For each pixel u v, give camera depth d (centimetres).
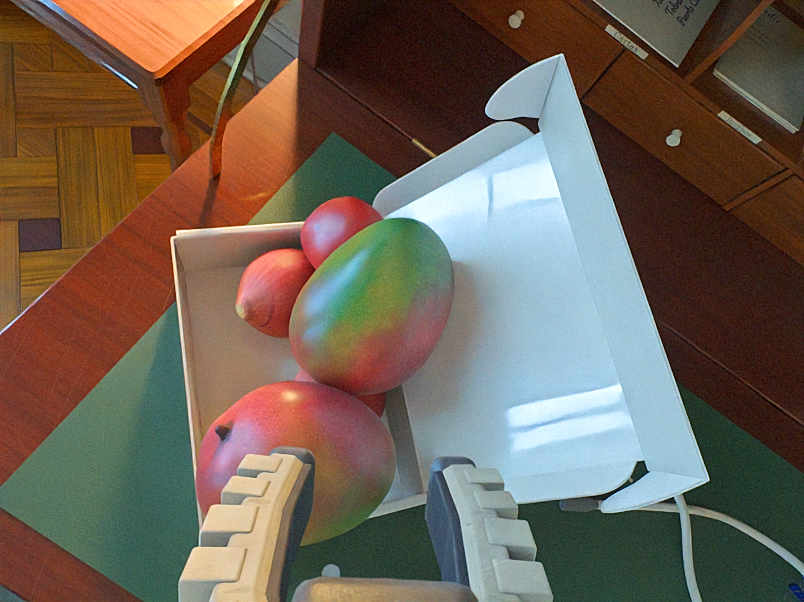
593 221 27.3
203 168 45.5
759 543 48.7
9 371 37.0
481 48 58.6
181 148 74.6
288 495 13.4
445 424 35.2
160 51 56.2
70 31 62.9
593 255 28.4
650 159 60.4
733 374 54.2
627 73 54.5
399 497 36.5
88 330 39.2
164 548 36.2
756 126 52.8
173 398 39.2
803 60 57.4
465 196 35.7
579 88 58.7
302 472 14.4
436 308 30.9
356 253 29.2
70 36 63.9
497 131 33.1
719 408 52.3
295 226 39.2
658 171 60.1
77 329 39.0
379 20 55.9
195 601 10.4
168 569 35.9
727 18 52.0
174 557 36.2
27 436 36.1
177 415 38.9
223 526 11.8
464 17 59.3
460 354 35.0
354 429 28.4
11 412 36.3
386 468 29.9
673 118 55.6
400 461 40.8
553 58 27.2
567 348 30.6
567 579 43.0
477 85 56.8
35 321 38.4
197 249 38.9
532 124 57.2
